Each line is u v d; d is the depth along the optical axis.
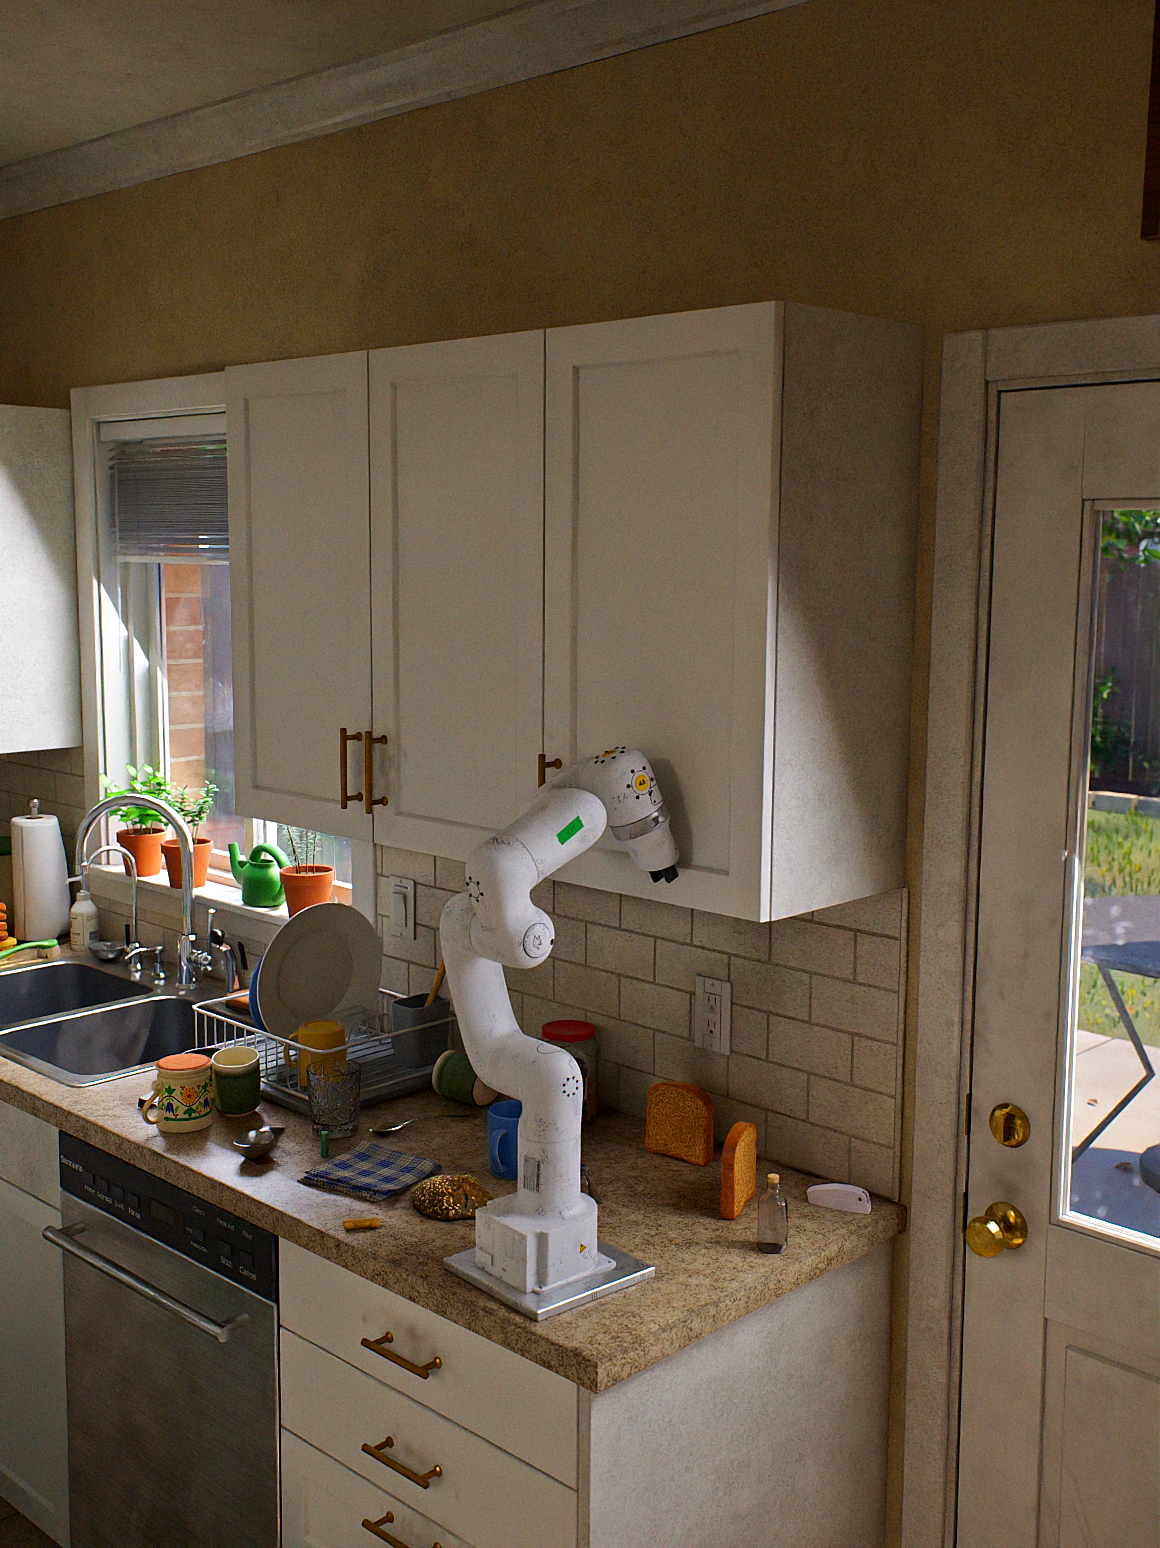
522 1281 2.023
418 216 2.858
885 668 2.200
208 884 3.580
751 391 1.991
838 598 2.107
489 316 2.759
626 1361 1.917
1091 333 2.012
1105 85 1.990
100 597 3.709
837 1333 2.274
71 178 3.579
